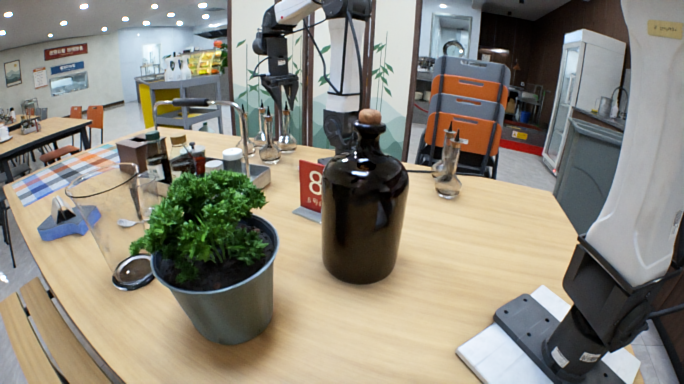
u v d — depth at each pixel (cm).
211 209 19.3
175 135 48.6
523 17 543.7
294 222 47.9
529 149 389.8
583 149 103.8
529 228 48.1
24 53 400.0
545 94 476.7
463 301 32.4
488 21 598.9
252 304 23.4
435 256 40.8
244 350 25.0
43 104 507.0
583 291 16.8
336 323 29.4
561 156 267.0
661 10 7.0
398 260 39.9
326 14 49.3
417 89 502.3
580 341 17.6
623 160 12.9
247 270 23.6
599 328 14.5
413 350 26.1
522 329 25.2
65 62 538.9
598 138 96.0
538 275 35.9
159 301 28.9
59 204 36.6
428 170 71.2
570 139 128.9
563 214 53.3
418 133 419.1
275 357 24.7
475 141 126.1
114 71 718.8
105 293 27.9
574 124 111.0
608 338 14.4
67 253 32.7
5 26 218.2
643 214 11.4
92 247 35.4
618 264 13.4
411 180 66.5
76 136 392.4
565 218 51.7
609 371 17.8
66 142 357.3
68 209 40.0
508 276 36.2
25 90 438.3
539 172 297.1
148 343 23.3
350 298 32.9
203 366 22.5
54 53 493.1
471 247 42.8
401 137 171.5
